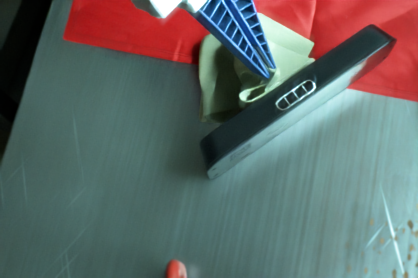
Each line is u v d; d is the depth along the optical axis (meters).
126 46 0.723
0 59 1.318
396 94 0.709
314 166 0.687
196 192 0.678
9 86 1.391
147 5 0.541
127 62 0.719
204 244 0.663
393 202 0.676
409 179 0.683
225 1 0.593
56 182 0.680
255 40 0.612
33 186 0.679
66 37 0.727
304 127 0.699
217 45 0.706
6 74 1.362
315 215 0.672
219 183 0.681
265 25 0.716
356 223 0.670
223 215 0.671
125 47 0.723
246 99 0.644
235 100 0.702
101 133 0.696
